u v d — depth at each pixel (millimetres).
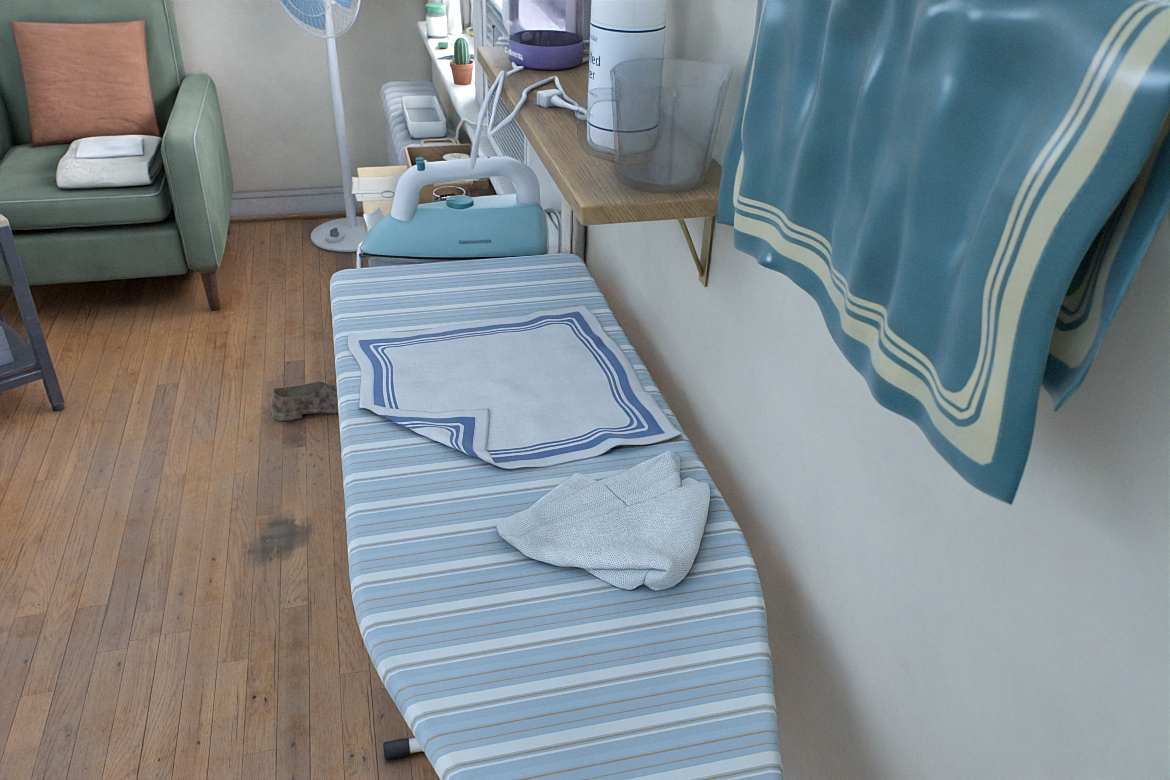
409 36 3534
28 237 2823
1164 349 473
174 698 1809
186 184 2819
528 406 1081
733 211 737
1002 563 612
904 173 495
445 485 959
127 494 2309
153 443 2485
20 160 2993
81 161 2811
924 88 469
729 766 695
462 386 1115
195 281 3275
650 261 1252
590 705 736
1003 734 631
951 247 470
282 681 1849
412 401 1085
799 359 859
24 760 1692
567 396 1104
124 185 2817
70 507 2263
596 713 730
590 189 912
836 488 817
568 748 703
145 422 2563
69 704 1793
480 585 842
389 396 1092
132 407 2621
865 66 535
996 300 427
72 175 2786
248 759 1703
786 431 902
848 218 556
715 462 1096
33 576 2069
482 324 1242
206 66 3423
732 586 850
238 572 2095
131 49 3089
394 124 2798
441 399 1090
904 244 503
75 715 1772
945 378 476
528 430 1038
